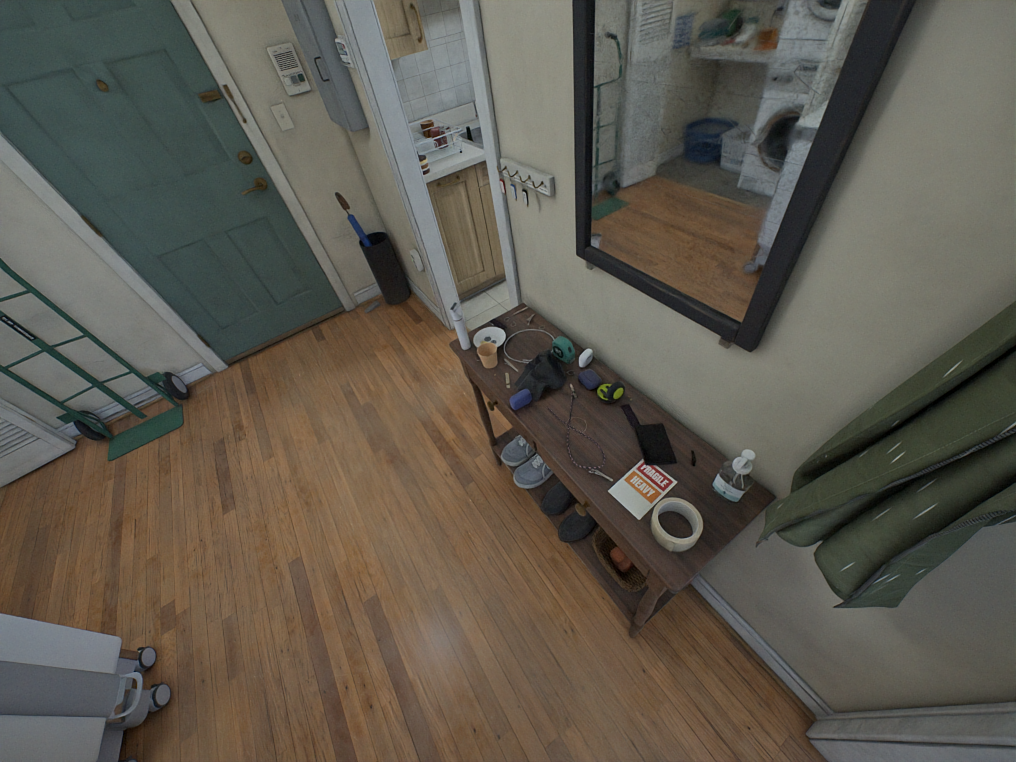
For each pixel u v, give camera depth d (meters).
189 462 2.159
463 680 1.345
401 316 2.808
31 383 2.150
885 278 0.502
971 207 0.410
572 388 1.112
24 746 0.981
